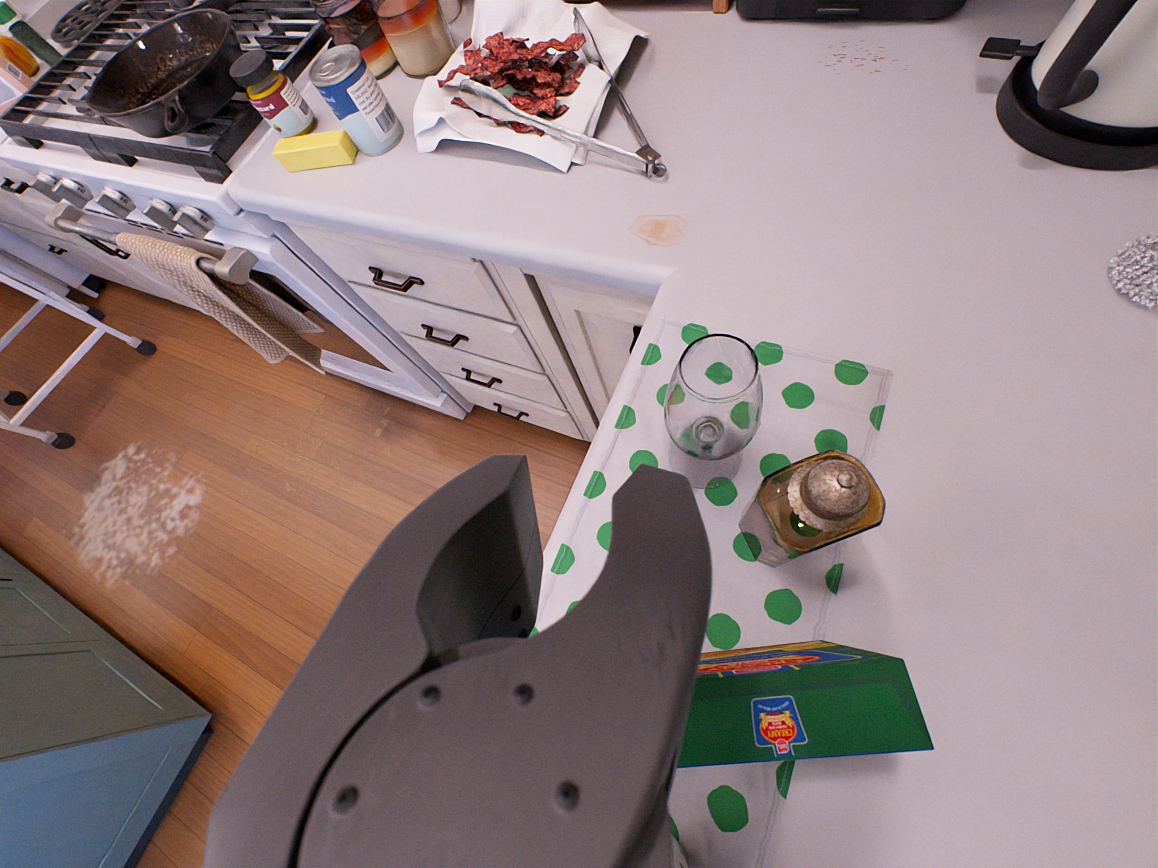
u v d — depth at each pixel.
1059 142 0.409
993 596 0.313
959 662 0.303
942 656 0.306
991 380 0.364
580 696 0.074
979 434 0.352
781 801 0.295
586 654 0.080
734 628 0.337
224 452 1.713
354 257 0.764
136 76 0.774
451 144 0.621
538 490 1.395
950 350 0.380
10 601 1.378
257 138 0.763
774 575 0.344
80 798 1.022
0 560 1.568
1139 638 0.289
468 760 0.067
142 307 2.146
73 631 1.357
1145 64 0.352
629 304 0.602
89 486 1.793
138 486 1.740
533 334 0.790
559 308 0.678
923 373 0.377
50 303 1.675
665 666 0.077
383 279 0.800
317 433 1.654
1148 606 0.294
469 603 0.120
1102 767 0.271
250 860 0.059
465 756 0.067
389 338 1.092
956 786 0.281
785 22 0.571
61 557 1.690
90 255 1.689
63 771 0.969
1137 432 0.330
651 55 0.602
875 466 0.359
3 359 2.225
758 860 0.287
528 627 0.163
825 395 0.387
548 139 0.545
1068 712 0.283
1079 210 0.401
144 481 1.743
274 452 1.663
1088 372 0.352
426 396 1.379
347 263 0.799
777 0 0.548
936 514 0.338
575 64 0.605
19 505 1.835
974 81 0.476
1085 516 0.318
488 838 0.059
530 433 1.472
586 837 0.059
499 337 0.830
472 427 1.526
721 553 0.358
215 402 1.818
